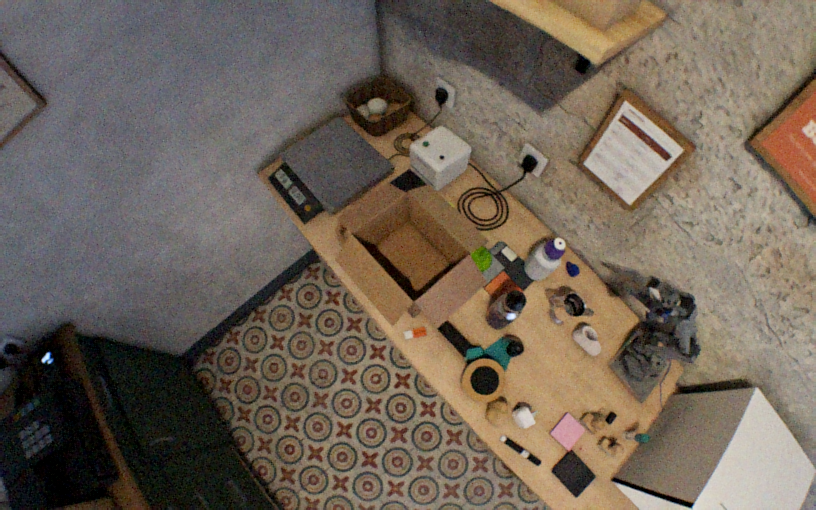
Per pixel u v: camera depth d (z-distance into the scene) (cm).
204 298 141.3
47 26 36.6
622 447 72.0
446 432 160.2
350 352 175.2
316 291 187.7
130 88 60.6
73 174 61.8
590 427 79.2
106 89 55.9
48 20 36.0
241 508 110.8
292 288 188.0
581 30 33.5
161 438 94.8
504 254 100.1
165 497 80.3
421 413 163.8
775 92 32.7
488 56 76.9
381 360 174.0
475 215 105.4
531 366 87.7
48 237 64.8
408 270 97.2
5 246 54.4
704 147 48.8
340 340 177.5
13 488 47.4
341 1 84.6
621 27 34.9
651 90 50.7
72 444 61.6
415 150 99.6
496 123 92.3
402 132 118.2
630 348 83.4
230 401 161.9
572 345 90.0
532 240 102.5
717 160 48.0
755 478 50.5
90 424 70.0
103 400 85.2
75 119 54.1
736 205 49.4
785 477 49.4
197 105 78.4
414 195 88.8
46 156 53.0
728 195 49.8
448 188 109.1
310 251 183.3
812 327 44.0
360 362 173.3
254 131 100.2
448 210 90.4
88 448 63.4
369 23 98.0
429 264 98.0
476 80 86.2
